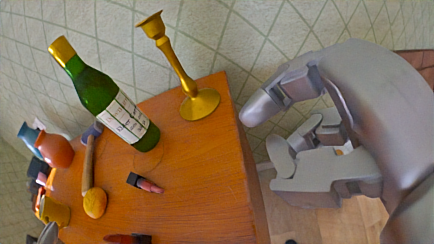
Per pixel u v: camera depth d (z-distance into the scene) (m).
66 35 0.218
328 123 0.107
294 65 0.093
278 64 0.394
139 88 0.410
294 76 0.091
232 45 0.344
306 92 0.091
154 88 0.419
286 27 0.307
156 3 0.239
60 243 0.721
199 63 0.376
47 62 0.244
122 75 0.365
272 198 0.854
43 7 0.116
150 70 0.371
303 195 0.064
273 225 0.751
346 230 0.557
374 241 0.416
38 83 0.279
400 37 0.246
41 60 0.227
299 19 0.287
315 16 0.275
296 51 0.361
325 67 0.061
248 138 0.677
